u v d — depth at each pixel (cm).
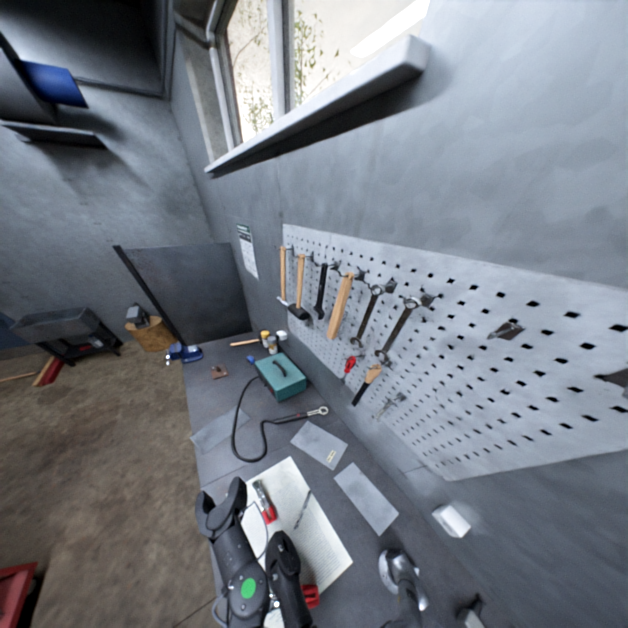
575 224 22.8
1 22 118.7
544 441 32.1
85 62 137.8
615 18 17.1
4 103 110.5
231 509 46.5
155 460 158.9
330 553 67.7
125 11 132.1
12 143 146.4
